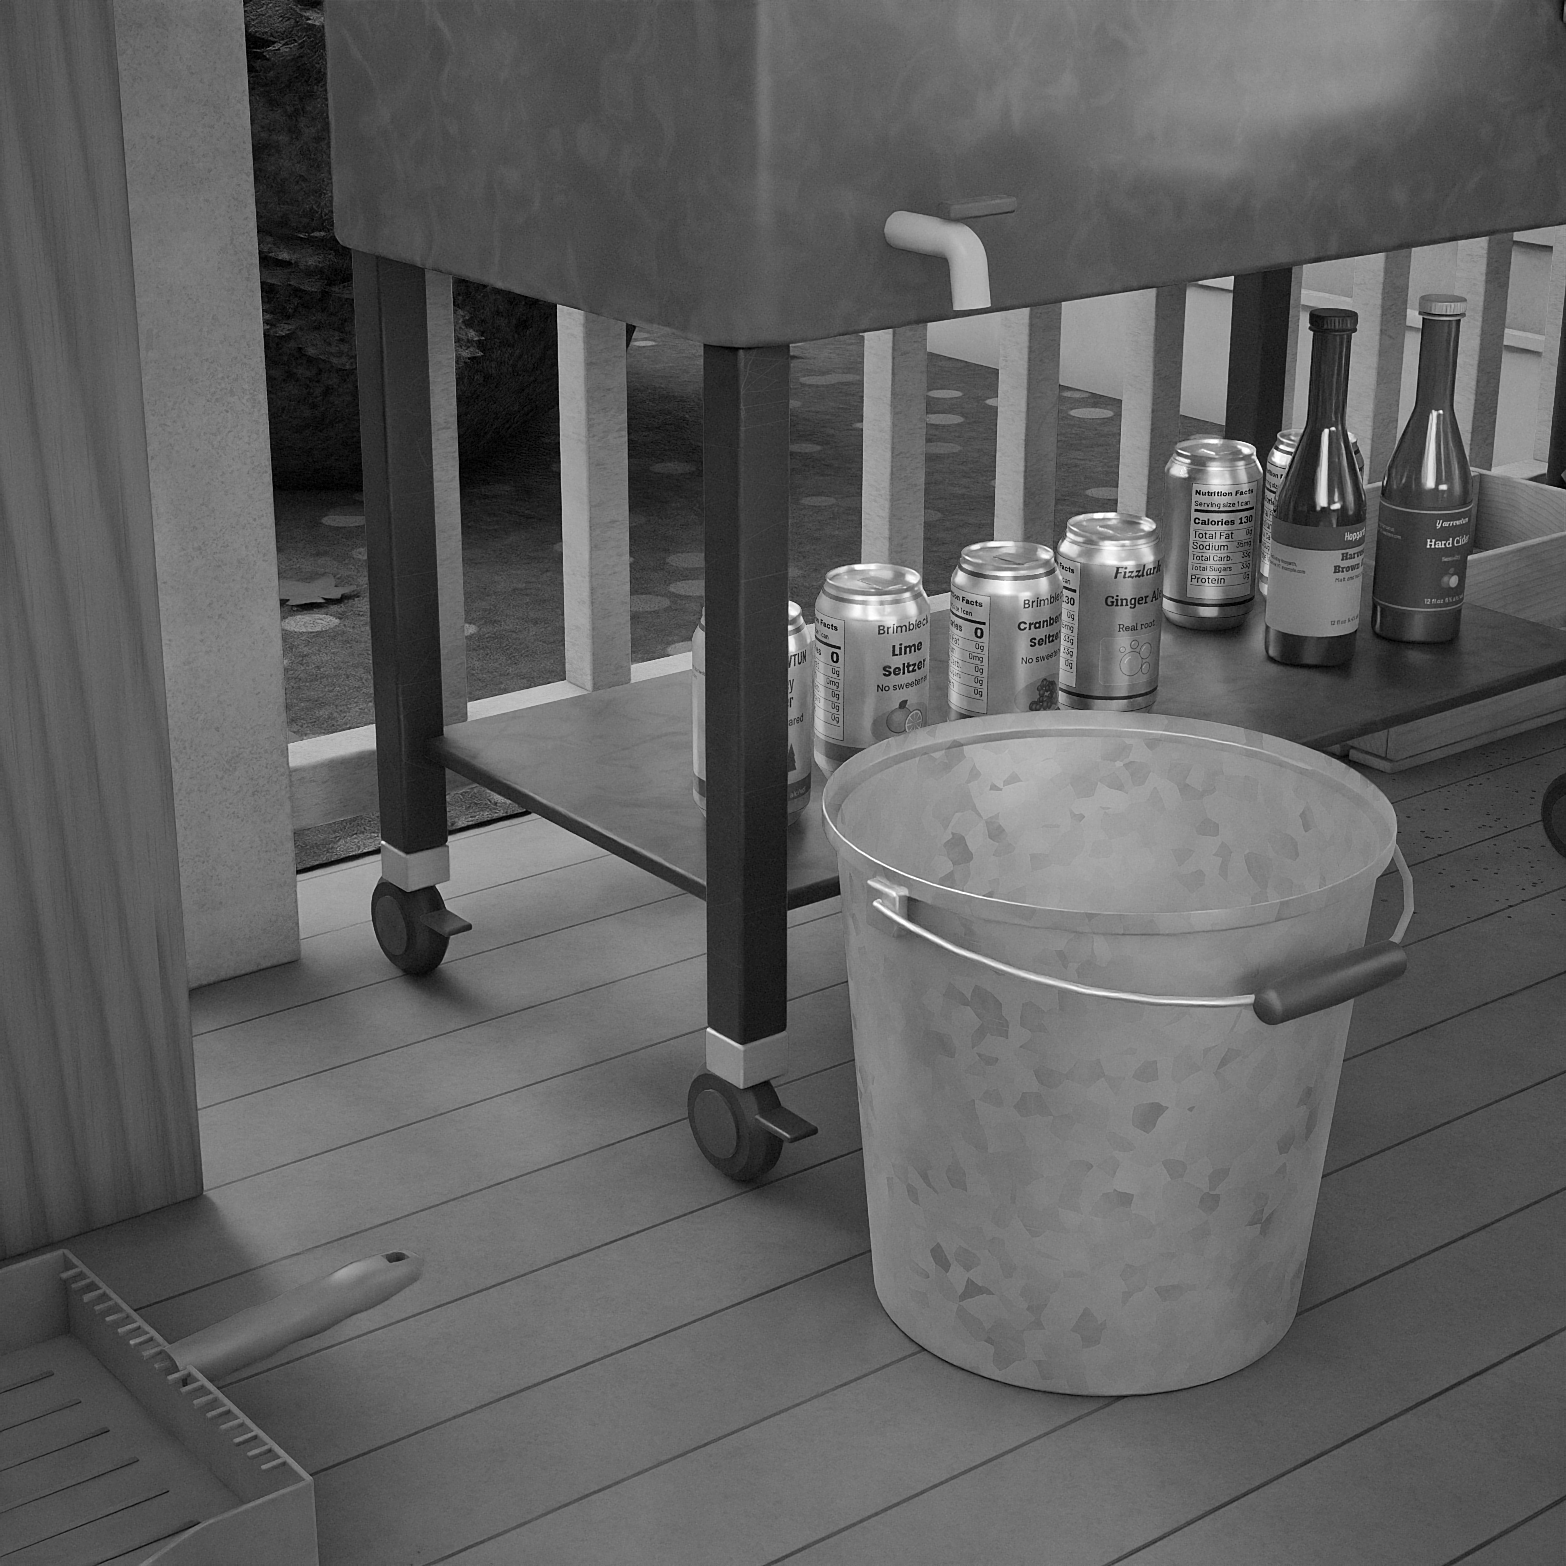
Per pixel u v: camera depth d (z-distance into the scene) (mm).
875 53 1324
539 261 1437
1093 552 1693
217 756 1711
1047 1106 1257
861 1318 1387
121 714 1391
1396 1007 1730
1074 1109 1255
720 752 1425
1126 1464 1270
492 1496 1245
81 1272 1337
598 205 1384
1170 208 1474
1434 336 1833
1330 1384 1332
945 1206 1310
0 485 1318
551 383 2872
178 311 1614
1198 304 3182
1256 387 2082
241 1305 1396
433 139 1493
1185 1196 1276
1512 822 2027
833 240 1340
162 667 1398
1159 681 1815
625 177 1361
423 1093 1615
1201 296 3176
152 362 1613
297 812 1792
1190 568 1901
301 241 2582
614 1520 1228
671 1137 1566
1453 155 1602
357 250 1610
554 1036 1687
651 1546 1211
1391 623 1890
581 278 1410
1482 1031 1698
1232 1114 1266
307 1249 1448
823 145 1320
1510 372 2859
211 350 1634
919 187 1364
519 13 1403
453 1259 1439
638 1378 1335
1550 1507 1240
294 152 2582
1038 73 1391
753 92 1292
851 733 1605
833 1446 1282
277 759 1739
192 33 1573
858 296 1359
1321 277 3047
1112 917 1205
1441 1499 1245
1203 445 1920
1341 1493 1249
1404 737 2113
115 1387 1321
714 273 1325
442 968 1780
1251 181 1506
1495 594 2134
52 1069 1422
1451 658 1863
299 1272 1426
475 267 1486
